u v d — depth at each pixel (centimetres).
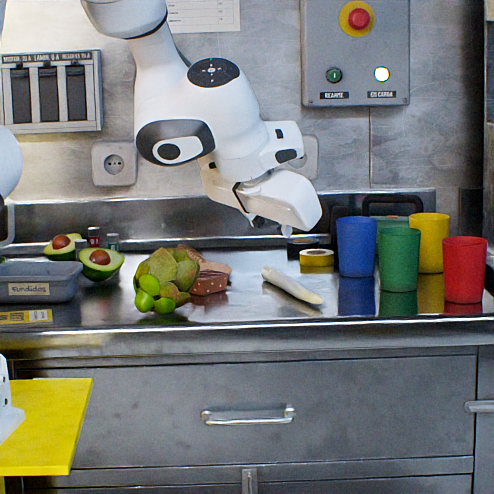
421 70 230.4
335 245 224.6
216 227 235.9
